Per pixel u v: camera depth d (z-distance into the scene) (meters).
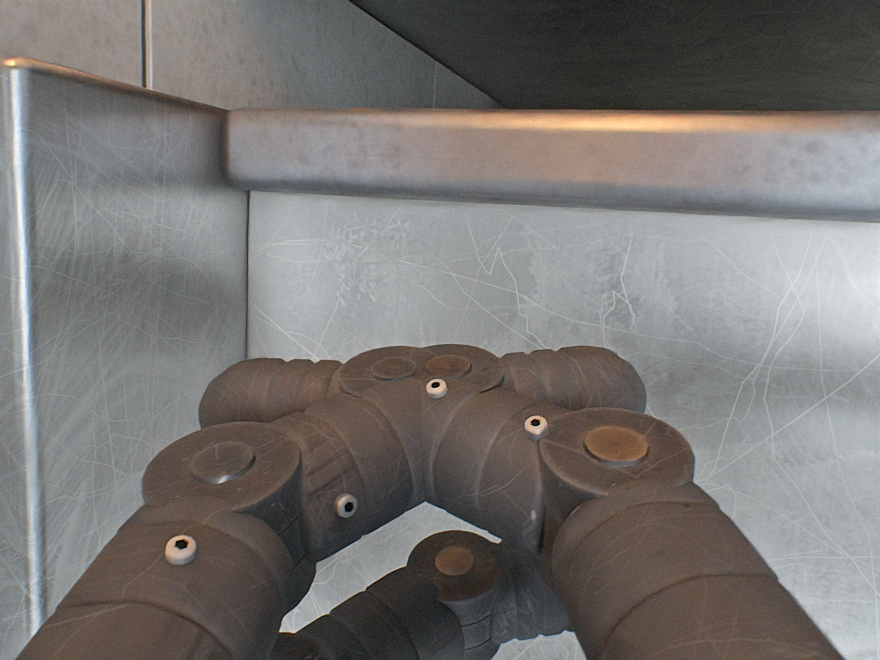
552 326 0.242
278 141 0.243
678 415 0.232
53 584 0.206
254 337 0.283
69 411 0.204
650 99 0.639
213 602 0.063
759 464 0.226
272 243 0.274
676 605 0.059
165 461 0.080
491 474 0.083
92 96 0.201
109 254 0.212
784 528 0.226
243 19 0.301
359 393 0.093
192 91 0.276
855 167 0.188
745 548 0.065
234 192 0.267
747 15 0.376
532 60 0.510
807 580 0.226
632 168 0.206
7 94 0.180
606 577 0.065
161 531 0.068
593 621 0.065
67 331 0.201
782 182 0.194
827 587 0.224
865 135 0.186
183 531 0.068
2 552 0.202
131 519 0.072
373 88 0.428
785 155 0.193
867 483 0.216
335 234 0.265
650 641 0.058
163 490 0.075
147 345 0.232
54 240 0.193
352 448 0.084
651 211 0.223
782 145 0.193
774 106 0.640
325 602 0.288
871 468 0.215
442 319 0.255
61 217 0.195
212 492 0.074
